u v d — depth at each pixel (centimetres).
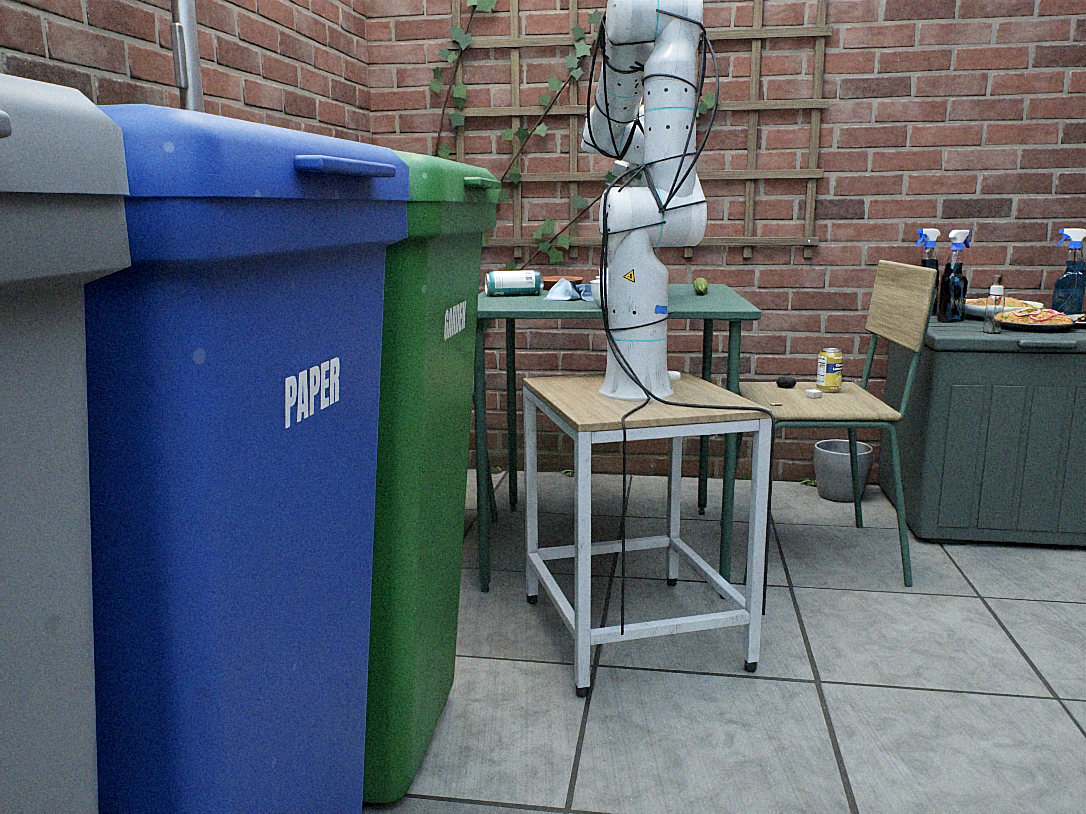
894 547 244.3
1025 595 213.6
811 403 222.0
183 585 67.8
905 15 265.6
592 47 281.8
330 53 262.1
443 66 290.4
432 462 131.1
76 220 46.6
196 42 168.4
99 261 48.6
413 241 113.2
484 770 148.9
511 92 287.4
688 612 206.3
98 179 47.4
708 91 275.8
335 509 93.5
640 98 191.7
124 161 50.6
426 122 295.3
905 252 280.9
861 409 215.0
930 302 207.1
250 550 75.2
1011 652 186.7
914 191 276.5
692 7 167.6
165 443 64.3
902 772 147.4
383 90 295.4
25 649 48.9
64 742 53.3
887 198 278.4
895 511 273.3
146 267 59.8
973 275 279.3
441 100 293.0
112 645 69.7
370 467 103.0
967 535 242.7
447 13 286.3
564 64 284.2
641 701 169.2
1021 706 166.3
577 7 278.4
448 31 287.6
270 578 79.7
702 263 291.8
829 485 281.2
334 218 80.1
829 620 201.7
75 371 50.8
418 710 138.9
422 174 109.4
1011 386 231.6
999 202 273.4
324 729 97.6
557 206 294.9
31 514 48.2
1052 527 238.6
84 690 54.8
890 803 139.8
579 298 217.1
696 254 291.4
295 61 239.2
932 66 267.7
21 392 46.5
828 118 275.6
